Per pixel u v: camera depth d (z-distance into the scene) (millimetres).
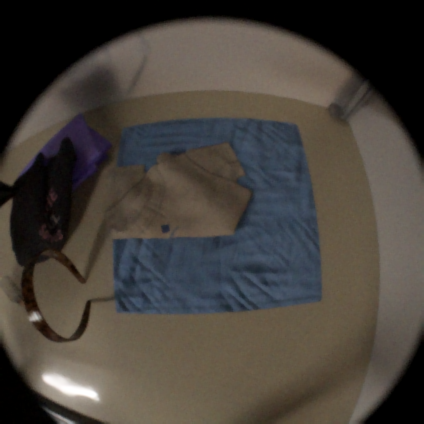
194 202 311
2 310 308
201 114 354
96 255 325
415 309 201
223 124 350
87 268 323
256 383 304
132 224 313
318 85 295
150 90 344
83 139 311
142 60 250
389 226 289
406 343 203
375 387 249
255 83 331
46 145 313
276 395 300
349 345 309
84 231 329
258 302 318
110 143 329
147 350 310
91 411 289
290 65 259
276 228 330
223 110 355
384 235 307
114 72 263
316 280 321
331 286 321
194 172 321
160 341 312
